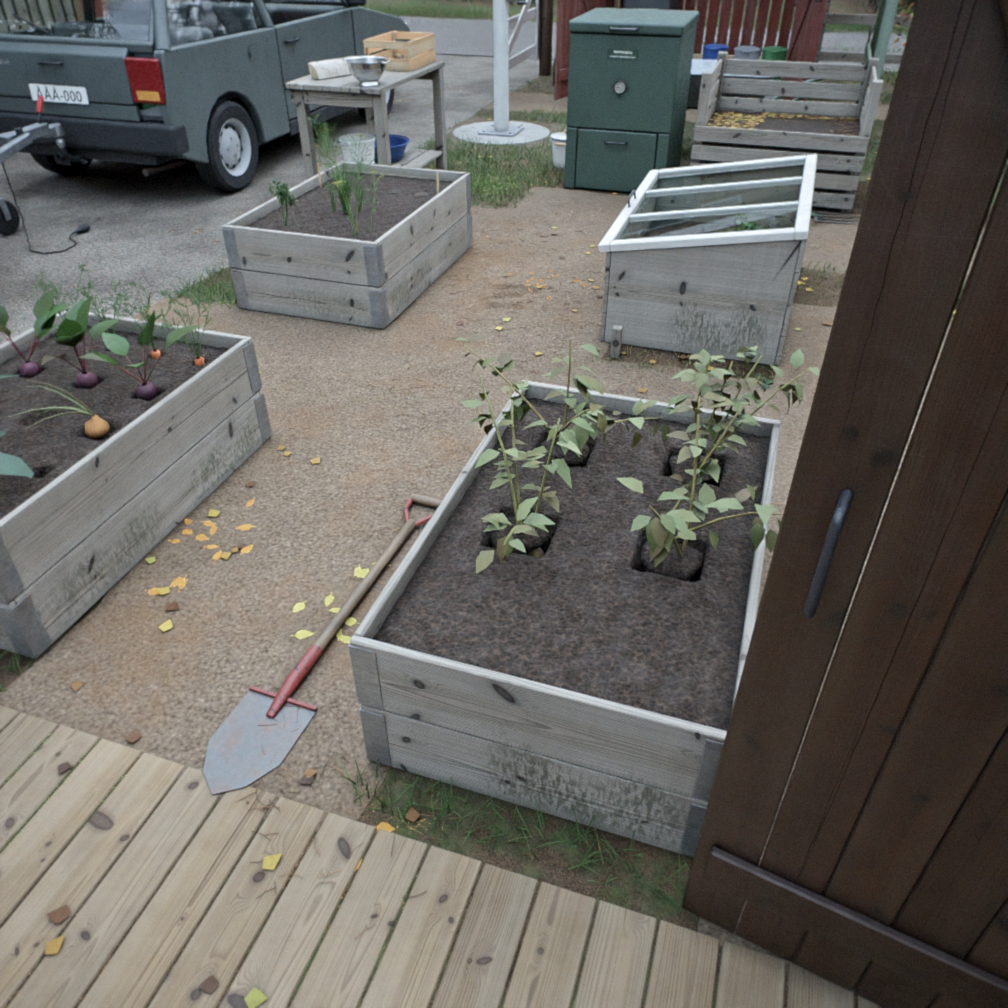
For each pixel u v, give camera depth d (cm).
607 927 163.2
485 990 154.0
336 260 373.3
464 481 217.3
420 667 167.3
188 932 163.0
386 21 709.0
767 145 512.8
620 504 215.8
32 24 498.7
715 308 349.0
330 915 165.5
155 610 236.3
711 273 340.9
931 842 122.2
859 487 97.2
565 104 792.5
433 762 186.1
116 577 244.8
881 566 101.4
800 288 424.4
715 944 160.5
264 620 232.8
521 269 447.6
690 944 160.5
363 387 342.0
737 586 189.7
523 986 154.6
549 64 910.2
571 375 349.3
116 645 225.4
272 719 204.5
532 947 160.3
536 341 375.9
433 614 182.9
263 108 570.7
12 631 215.7
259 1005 152.2
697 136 522.9
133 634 228.7
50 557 218.9
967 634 100.7
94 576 235.9
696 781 159.1
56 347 292.0
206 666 219.1
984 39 69.6
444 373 351.5
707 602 185.8
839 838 131.5
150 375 274.5
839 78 552.4
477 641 176.2
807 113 570.2
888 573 101.5
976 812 115.0
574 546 201.6
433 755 184.5
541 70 913.9
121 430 237.1
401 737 184.5
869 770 120.5
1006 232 76.2
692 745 153.7
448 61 997.6
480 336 233.3
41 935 162.7
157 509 256.6
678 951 159.4
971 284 80.0
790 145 508.6
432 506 273.4
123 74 483.5
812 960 153.0
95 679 215.7
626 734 158.2
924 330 84.3
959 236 78.3
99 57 483.1
